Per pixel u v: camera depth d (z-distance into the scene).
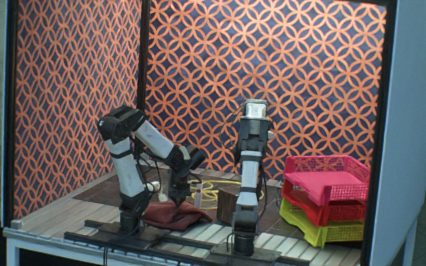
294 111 4.008
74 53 3.617
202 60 4.100
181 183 3.340
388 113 2.782
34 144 3.432
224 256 3.102
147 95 4.215
